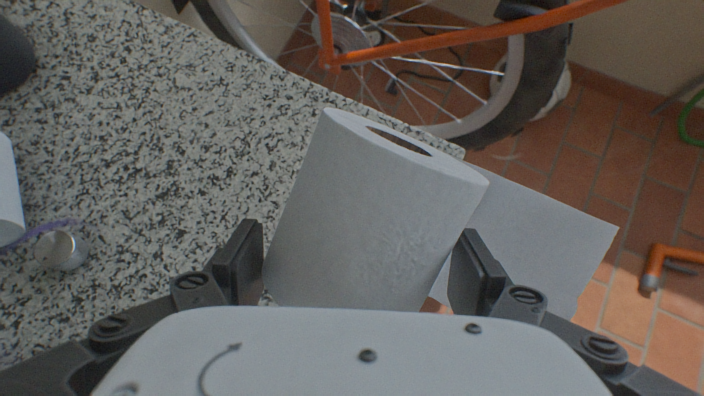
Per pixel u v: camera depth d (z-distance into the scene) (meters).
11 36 0.328
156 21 0.367
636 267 1.244
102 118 0.340
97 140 0.335
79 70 0.352
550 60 0.555
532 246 0.200
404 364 0.082
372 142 0.130
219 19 0.825
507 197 0.195
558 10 0.459
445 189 0.134
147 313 0.120
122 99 0.345
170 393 0.074
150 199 0.323
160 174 0.328
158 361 0.083
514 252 0.203
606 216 1.286
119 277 0.306
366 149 0.131
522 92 0.626
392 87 1.371
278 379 0.077
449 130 0.814
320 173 0.142
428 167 0.130
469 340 0.092
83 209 0.319
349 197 0.136
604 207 1.293
